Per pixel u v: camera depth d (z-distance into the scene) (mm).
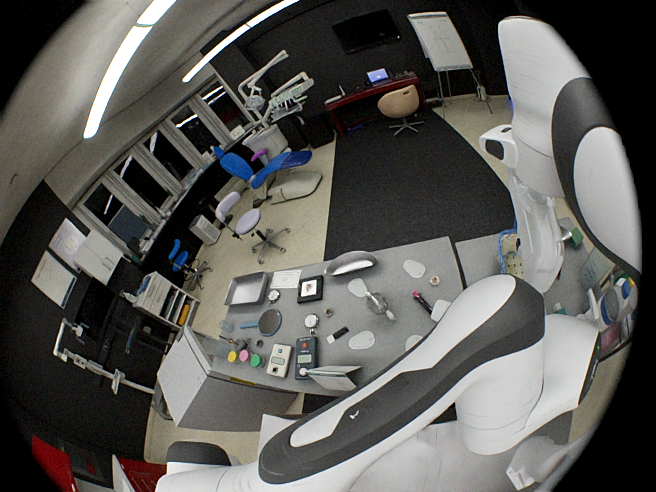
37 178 821
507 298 94
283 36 2329
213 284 2915
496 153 153
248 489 82
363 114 3504
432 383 90
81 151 1509
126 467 658
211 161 3716
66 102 590
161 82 2355
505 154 138
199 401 816
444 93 2633
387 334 561
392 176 2287
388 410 92
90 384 1296
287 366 644
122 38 564
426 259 624
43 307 980
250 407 1075
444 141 2169
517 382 73
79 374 1205
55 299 1173
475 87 2185
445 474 296
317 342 654
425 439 421
